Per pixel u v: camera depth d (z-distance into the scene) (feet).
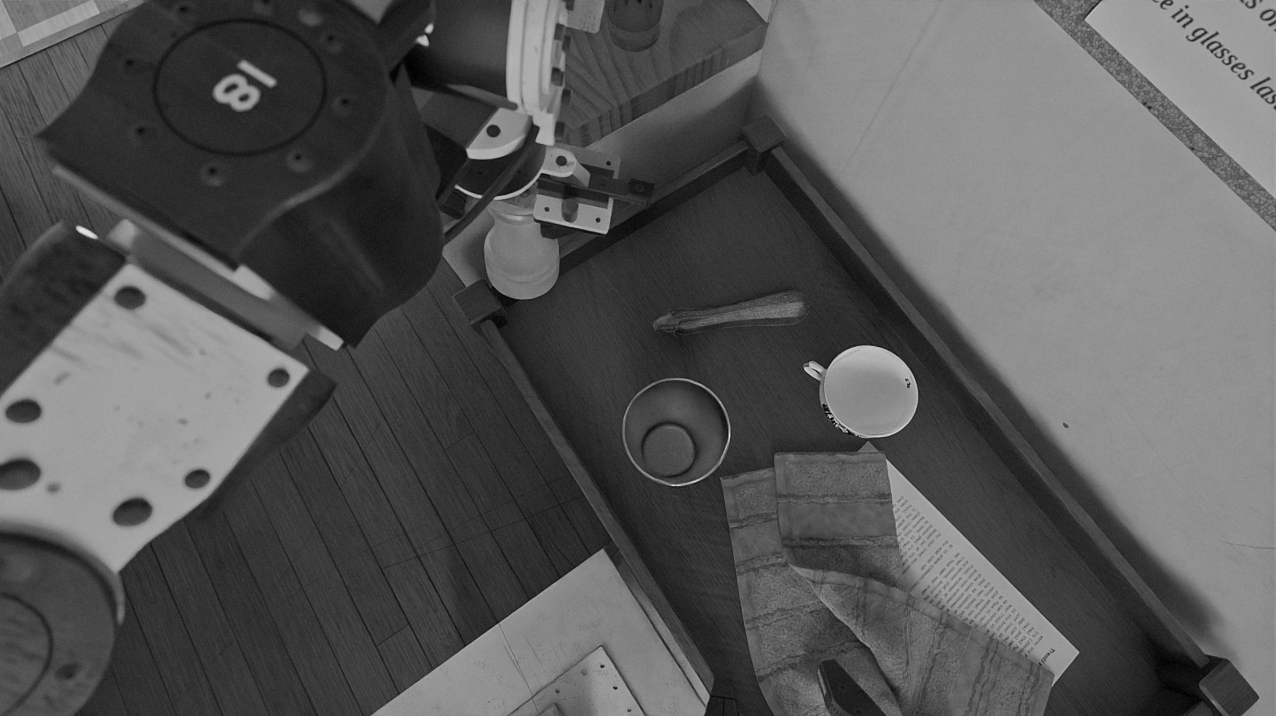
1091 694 1.853
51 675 0.426
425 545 4.439
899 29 1.670
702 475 1.548
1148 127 1.260
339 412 4.709
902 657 1.764
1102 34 1.192
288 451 4.619
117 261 0.418
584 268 2.232
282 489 4.539
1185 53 1.092
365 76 0.485
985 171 1.684
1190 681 1.752
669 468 1.987
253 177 0.451
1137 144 1.298
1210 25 1.039
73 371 0.412
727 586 1.927
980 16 1.445
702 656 1.753
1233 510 1.596
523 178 0.950
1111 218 1.441
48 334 0.401
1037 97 1.434
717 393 2.105
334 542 4.437
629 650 2.848
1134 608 1.870
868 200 2.211
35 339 0.398
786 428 2.073
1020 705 1.829
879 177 2.087
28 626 0.413
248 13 0.480
